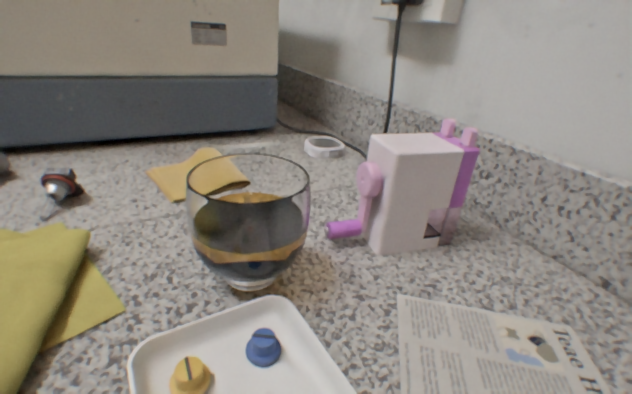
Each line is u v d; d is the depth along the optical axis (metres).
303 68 0.775
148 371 0.193
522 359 0.224
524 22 0.341
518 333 0.243
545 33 0.326
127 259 0.284
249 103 0.564
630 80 0.276
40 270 0.232
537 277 0.303
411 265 0.305
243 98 0.556
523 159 0.340
